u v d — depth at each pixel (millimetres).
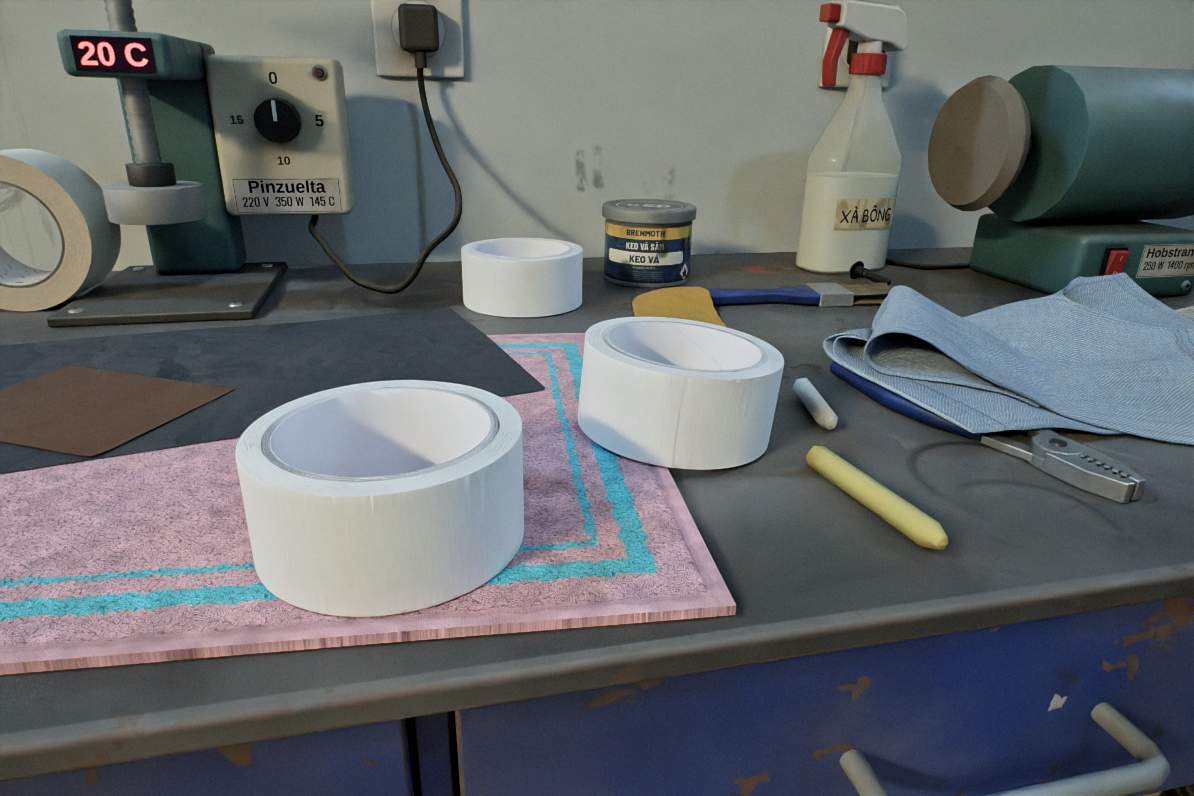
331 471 309
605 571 274
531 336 537
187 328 554
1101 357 503
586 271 758
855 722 292
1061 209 668
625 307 632
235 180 647
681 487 343
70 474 334
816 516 322
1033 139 676
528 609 253
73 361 468
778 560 290
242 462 249
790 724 284
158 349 492
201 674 228
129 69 526
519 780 263
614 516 310
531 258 588
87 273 581
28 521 298
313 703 219
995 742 317
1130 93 634
